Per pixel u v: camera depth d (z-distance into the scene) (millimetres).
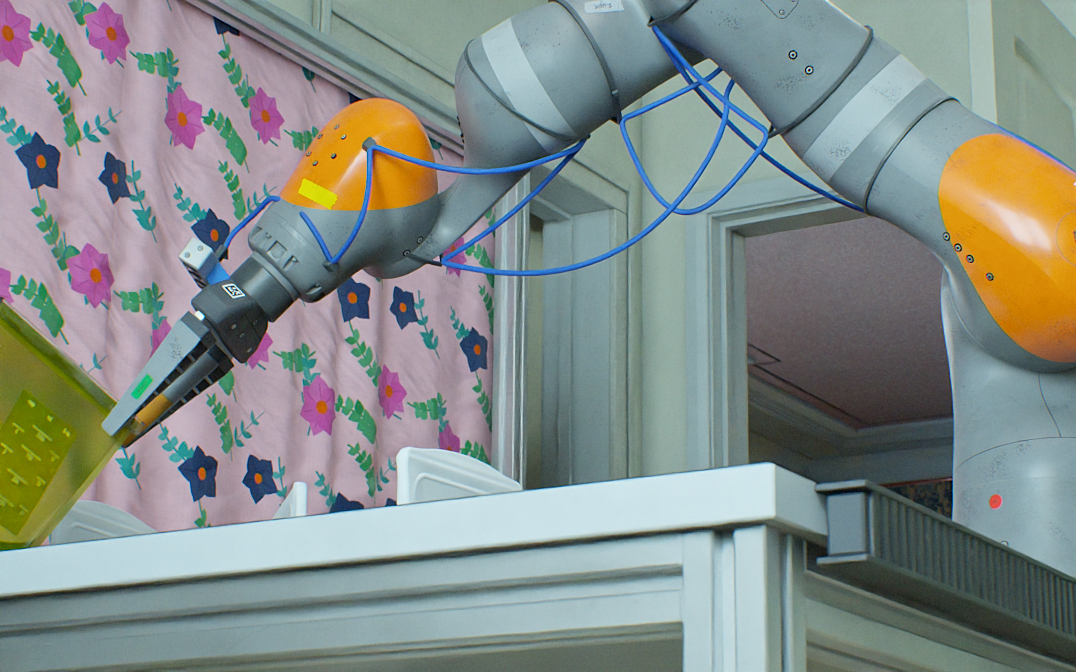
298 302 3021
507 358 3400
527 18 2093
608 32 2096
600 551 1203
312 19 3891
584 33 2079
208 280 2141
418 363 3251
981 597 1309
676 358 4763
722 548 1177
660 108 4942
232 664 1358
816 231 7817
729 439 4707
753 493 1151
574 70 2065
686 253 4797
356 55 3131
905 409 10291
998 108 3420
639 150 4929
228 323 2084
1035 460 1920
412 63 4127
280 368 2962
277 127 3033
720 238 4830
